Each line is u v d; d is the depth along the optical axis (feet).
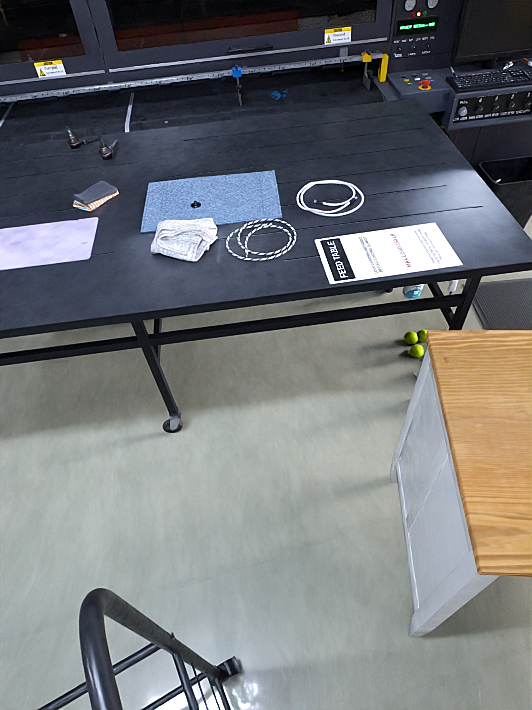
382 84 7.700
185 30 9.537
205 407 7.348
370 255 4.823
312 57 7.497
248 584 5.627
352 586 5.537
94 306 4.596
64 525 6.256
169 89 8.141
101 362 8.109
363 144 6.383
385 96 7.384
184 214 5.528
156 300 4.593
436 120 8.177
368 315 5.555
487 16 6.968
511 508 3.105
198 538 6.025
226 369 7.821
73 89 7.286
